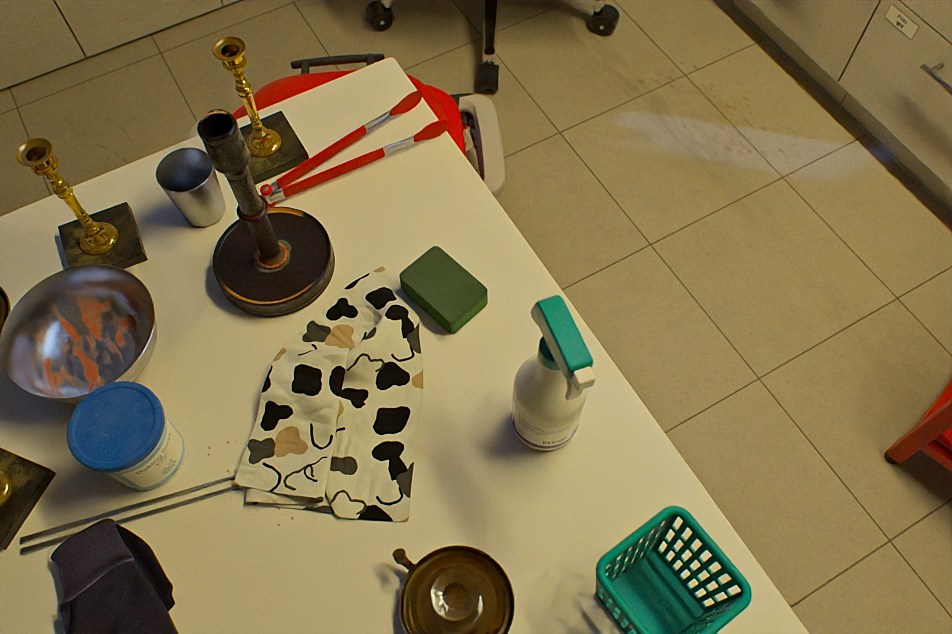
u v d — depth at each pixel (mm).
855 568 1545
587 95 2137
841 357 1760
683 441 1672
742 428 1684
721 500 1612
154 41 2254
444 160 1092
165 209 1059
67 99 2153
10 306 973
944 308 1816
